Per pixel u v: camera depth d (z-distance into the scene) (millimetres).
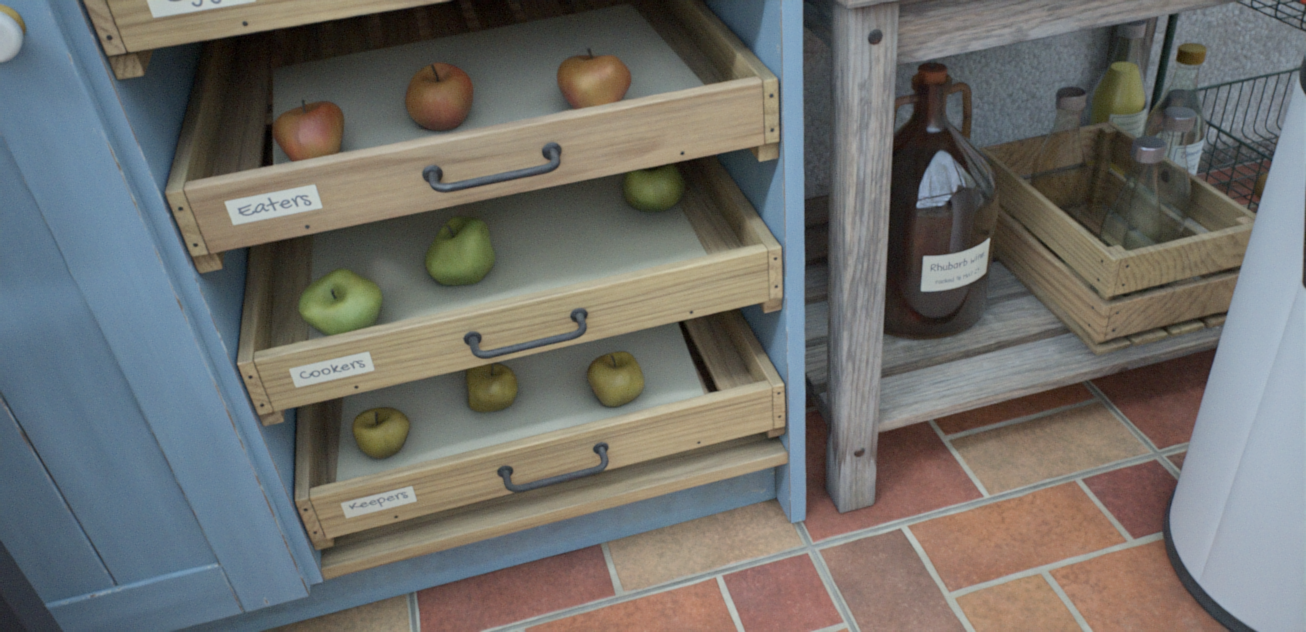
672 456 1171
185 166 846
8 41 677
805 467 1304
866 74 911
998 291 1358
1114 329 1217
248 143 973
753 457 1159
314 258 1129
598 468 1052
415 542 1095
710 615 1131
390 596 1184
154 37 745
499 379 1139
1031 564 1153
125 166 783
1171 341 1247
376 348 941
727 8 1006
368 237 1157
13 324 823
